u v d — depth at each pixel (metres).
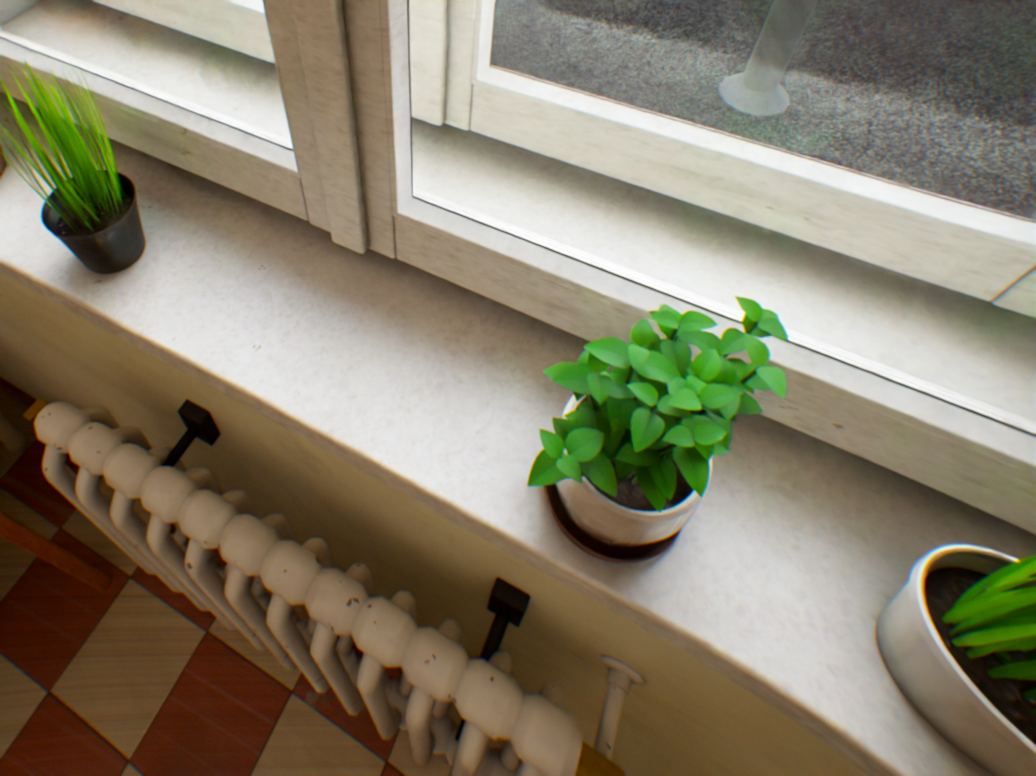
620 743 1.016
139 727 1.271
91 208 0.707
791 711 0.487
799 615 0.504
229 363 0.647
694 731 0.792
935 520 0.546
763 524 0.544
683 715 0.776
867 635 0.498
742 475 0.569
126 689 1.307
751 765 0.758
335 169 0.592
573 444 0.407
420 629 0.729
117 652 1.345
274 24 0.527
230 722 1.269
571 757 0.653
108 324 0.695
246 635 1.070
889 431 0.500
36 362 1.288
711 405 0.365
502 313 0.676
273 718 1.270
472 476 0.573
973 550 0.453
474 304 0.684
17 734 1.281
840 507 0.551
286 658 1.067
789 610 0.506
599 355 0.406
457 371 0.636
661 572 0.523
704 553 0.531
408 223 0.618
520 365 0.638
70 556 1.314
